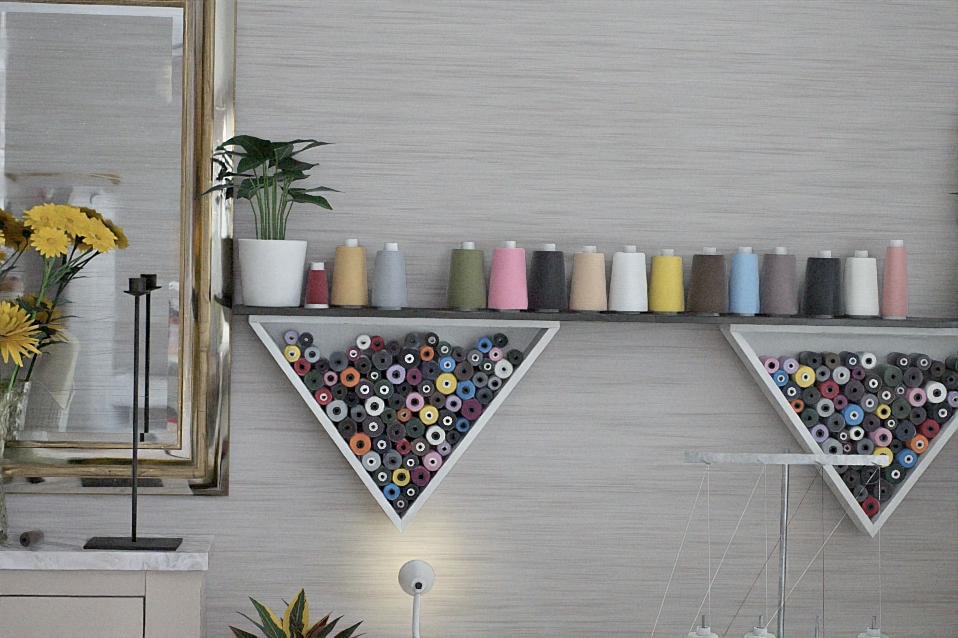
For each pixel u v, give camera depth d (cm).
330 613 304.6
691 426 329.3
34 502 320.5
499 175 324.1
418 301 324.1
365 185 322.2
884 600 334.0
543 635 329.2
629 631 330.4
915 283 331.3
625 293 316.8
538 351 317.8
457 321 316.3
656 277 320.0
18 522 320.5
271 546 324.3
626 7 324.3
